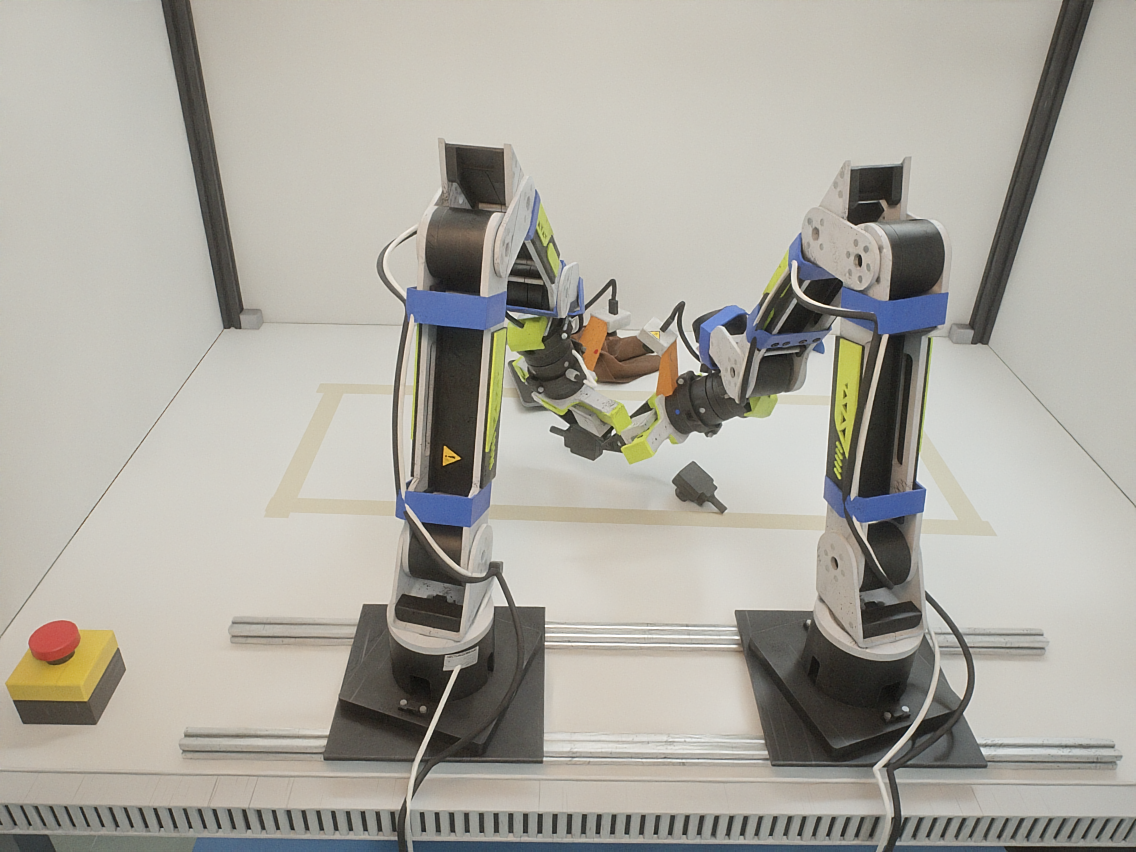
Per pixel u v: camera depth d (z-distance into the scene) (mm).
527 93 1322
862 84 1316
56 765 764
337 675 858
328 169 1381
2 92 874
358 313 1511
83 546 1010
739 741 780
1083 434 1239
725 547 1037
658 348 989
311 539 1031
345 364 1397
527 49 1289
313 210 1415
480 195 775
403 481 724
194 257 1363
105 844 1620
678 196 1405
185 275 1331
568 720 819
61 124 982
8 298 892
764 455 1205
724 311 966
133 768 763
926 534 1067
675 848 1392
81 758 770
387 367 1392
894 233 662
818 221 727
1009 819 756
